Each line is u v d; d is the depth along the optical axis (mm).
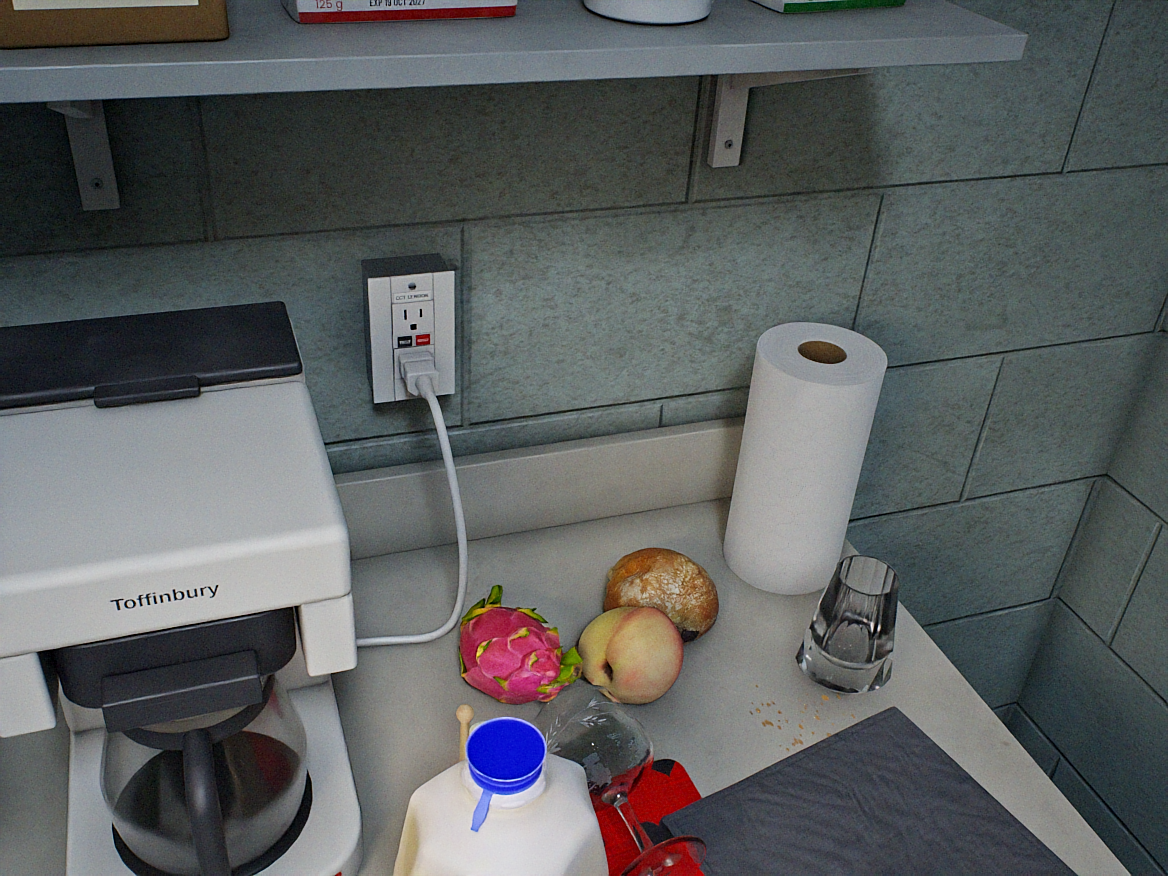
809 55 701
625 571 998
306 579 598
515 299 989
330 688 872
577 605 1025
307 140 854
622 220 981
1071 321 1236
